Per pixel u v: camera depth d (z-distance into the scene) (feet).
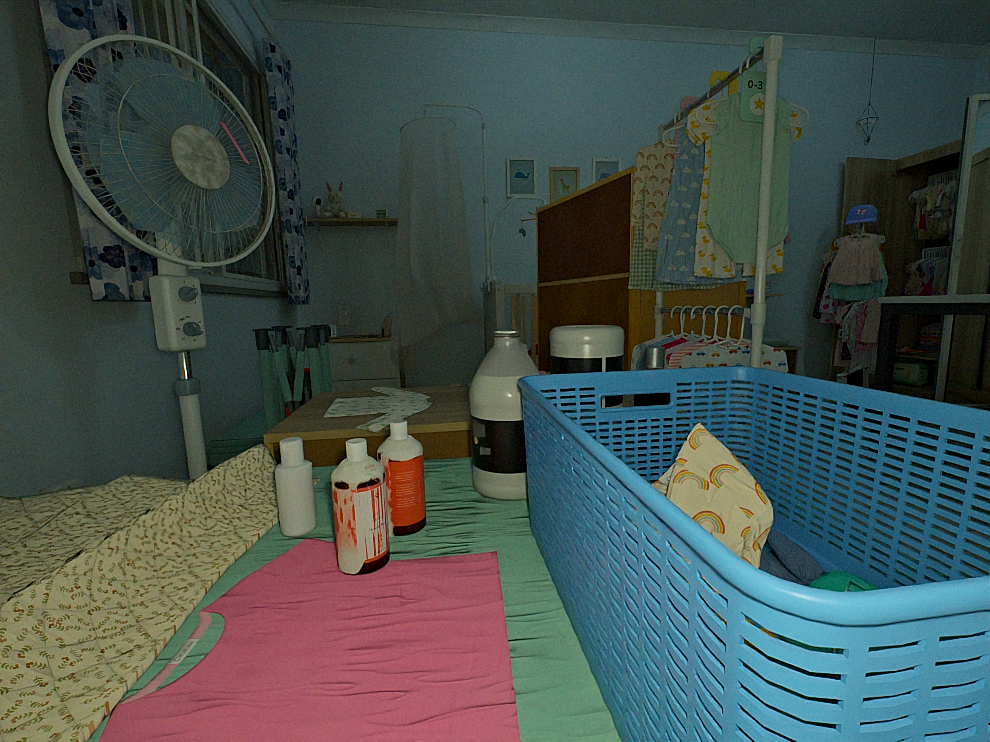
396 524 1.860
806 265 11.229
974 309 5.690
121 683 1.118
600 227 5.411
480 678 1.139
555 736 0.989
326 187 9.425
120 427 4.158
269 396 4.527
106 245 3.539
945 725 0.498
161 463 4.740
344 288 9.755
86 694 1.085
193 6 5.822
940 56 10.932
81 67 3.372
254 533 1.878
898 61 10.826
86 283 3.747
